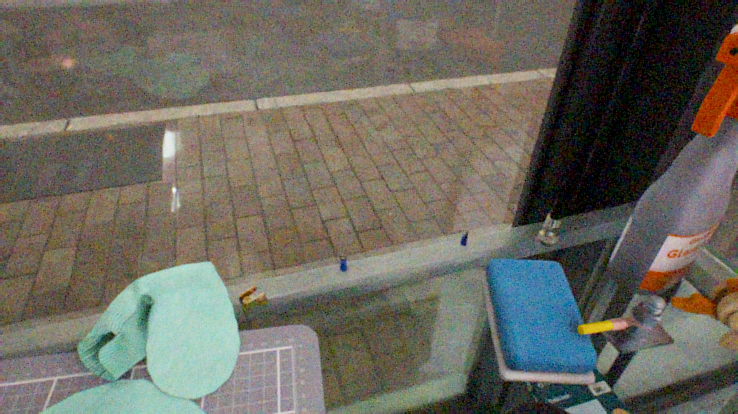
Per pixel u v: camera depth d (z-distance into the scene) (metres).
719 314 0.351
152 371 0.320
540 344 0.324
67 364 0.327
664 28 0.552
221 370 0.325
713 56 0.504
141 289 0.357
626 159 0.639
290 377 0.325
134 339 0.342
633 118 0.616
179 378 0.318
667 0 0.542
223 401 0.309
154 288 0.365
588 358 0.318
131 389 0.311
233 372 0.326
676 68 0.546
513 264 0.385
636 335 0.347
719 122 0.298
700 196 0.341
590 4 0.565
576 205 0.736
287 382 0.322
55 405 0.301
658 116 0.579
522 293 0.360
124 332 0.344
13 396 0.307
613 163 0.662
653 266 0.375
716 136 0.329
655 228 0.360
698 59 0.519
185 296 0.364
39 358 0.330
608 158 0.669
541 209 0.747
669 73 0.555
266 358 0.336
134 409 0.301
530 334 0.330
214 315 0.362
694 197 0.342
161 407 0.302
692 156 0.342
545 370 0.324
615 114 0.640
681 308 0.368
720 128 0.325
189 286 0.370
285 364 0.333
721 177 0.336
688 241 0.358
